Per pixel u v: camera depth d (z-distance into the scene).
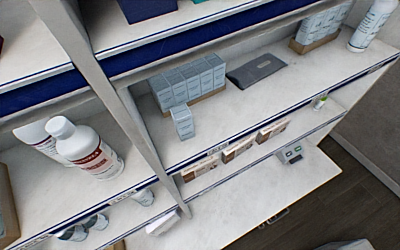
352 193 1.725
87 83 0.179
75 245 0.574
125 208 0.626
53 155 0.362
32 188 0.394
